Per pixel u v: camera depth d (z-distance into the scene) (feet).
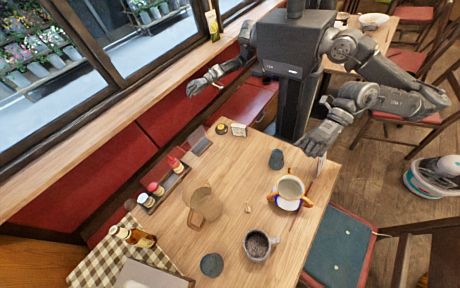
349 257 2.354
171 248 2.132
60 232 3.148
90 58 2.708
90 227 3.421
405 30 7.348
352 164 4.727
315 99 6.379
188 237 2.177
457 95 3.406
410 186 4.016
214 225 2.213
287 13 2.117
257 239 2.013
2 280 1.998
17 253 2.410
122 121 2.751
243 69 5.603
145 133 3.703
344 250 2.410
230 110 4.873
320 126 1.530
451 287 1.431
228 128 3.242
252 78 5.679
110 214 3.522
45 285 2.311
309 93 3.198
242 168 2.660
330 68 3.860
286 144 2.797
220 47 3.861
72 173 2.767
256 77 5.675
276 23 2.125
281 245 1.958
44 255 2.703
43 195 2.569
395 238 3.589
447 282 1.475
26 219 2.516
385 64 1.757
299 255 1.874
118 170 3.400
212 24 3.787
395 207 3.931
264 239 2.000
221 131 3.116
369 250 2.434
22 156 2.459
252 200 2.329
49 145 2.603
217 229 2.178
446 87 5.834
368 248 2.449
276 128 4.573
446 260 1.573
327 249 2.449
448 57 6.740
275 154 2.716
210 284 1.849
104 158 3.087
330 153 5.044
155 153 3.999
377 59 1.775
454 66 3.636
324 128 1.501
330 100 6.326
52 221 2.803
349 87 1.452
